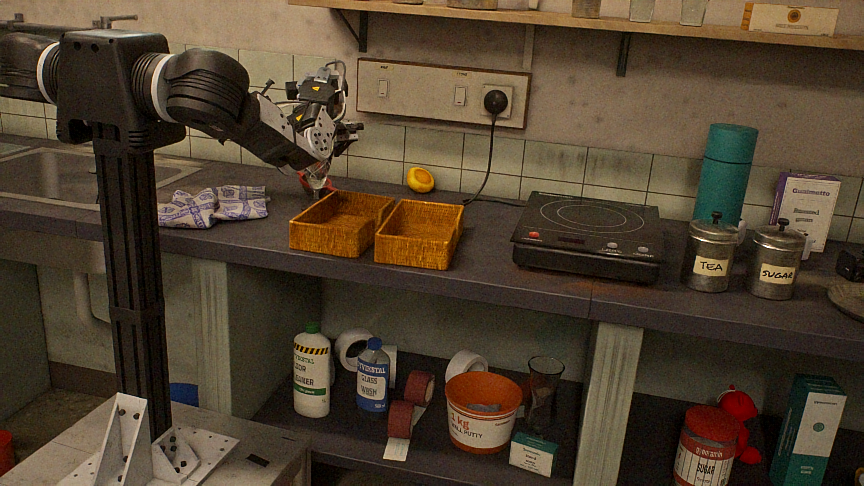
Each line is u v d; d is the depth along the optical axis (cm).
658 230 145.9
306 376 168.5
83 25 196.6
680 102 167.4
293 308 186.5
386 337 205.3
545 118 175.7
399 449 162.8
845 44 136.5
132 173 112.4
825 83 159.2
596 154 174.4
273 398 178.7
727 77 163.4
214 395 159.7
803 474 152.9
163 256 214.3
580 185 177.6
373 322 204.8
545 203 158.5
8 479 129.2
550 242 135.2
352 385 186.5
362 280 137.5
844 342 120.1
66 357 235.6
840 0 153.5
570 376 195.8
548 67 171.8
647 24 143.4
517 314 193.7
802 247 130.0
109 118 105.9
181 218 146.4
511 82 170.1
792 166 166.1
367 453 160.8
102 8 193.7
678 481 154.3
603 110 171.9
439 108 176.1
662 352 187.5
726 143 140.1
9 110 209.3
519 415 178.5
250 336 164.1
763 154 166.7
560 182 178.5
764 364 182.3
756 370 183.2
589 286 133.2
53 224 150.2
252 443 143.2
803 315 127.3
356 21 179.0
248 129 111.1
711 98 165.5
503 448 165.0
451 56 176.2
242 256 142.0
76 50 104.0
